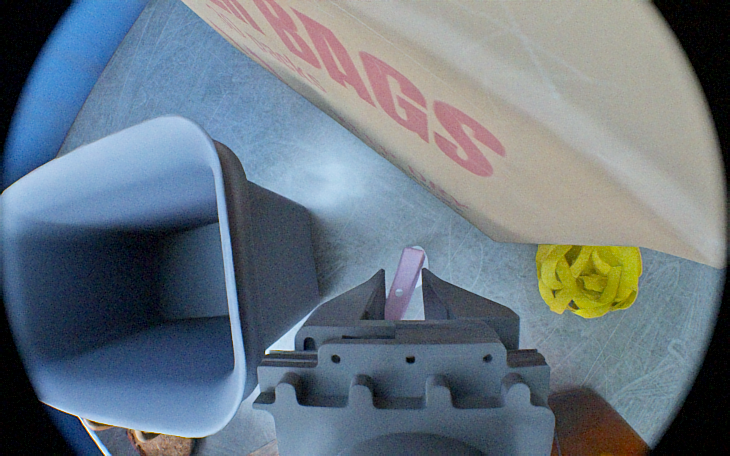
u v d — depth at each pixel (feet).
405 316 0.772
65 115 1.073
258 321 0.422
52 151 1.114
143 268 0.900
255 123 0.898
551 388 0.682
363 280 0.801
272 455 0.646
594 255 0.599
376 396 0.275
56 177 0.486
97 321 0.744
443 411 0.252
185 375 0.480
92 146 0.448
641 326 0.640
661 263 0.636
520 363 0.267
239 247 0.414
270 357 0.301
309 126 0.856
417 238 0.773
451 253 0.752
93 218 0.658
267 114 0.890
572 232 0.251
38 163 1.087
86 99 1.107
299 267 0.714
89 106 1.093
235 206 0.419
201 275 0.905
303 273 0.728
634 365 0.638
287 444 0.271
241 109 0.912
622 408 0.638
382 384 0.275
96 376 0.508
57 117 1.049
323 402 0.271
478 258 0.737
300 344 0.320
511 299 0.715
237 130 0.912
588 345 0.668
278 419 0.269
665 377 0.616
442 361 0.267
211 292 0.894
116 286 0.807
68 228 0.695
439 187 0.528
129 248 0.870
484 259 0.734
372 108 0.343
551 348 0.688
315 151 0.849
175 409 0.406
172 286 0.929
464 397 0.267
